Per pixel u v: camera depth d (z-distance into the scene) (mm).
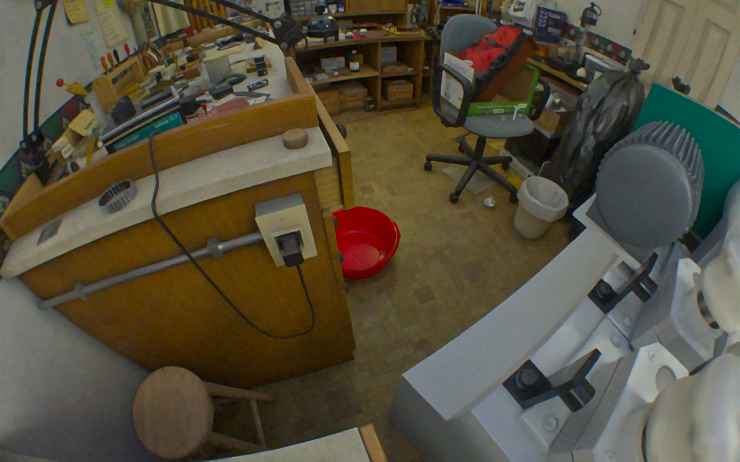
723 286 133
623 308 277
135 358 570
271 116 365
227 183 335
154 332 522
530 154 1680
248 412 907
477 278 1295
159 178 339
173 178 336
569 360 258
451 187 1724
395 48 2285
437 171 1831
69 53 421
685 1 568
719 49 525
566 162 1300
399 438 861
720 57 543
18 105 266
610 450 126
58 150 377
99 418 372
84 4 422
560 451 166
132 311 451
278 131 386
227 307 550
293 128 392
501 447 209
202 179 330
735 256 123
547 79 1610
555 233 1471
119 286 395
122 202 297
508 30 1113
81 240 285
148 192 320
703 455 52
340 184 458
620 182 270
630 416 135
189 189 319
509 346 396
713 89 658
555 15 1429
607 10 1134
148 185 330
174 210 349
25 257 243
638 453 106
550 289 475
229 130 355
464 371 384
